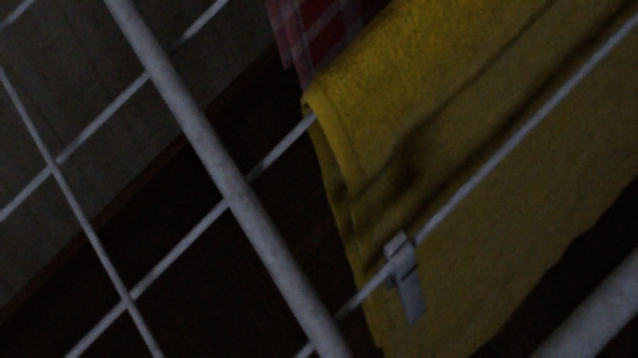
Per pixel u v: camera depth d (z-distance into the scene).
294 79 1.547
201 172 1.532
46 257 1.461
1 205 1.325
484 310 0.915
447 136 0.634
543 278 1.412
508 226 0.824
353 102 0.551
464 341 0.948
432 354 0.909
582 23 0.663
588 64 0.536
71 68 1.253
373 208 0.626
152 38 0.561
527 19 0.600
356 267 0.769
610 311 0.500
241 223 0.528
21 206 1.353
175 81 0.551
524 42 0.624
